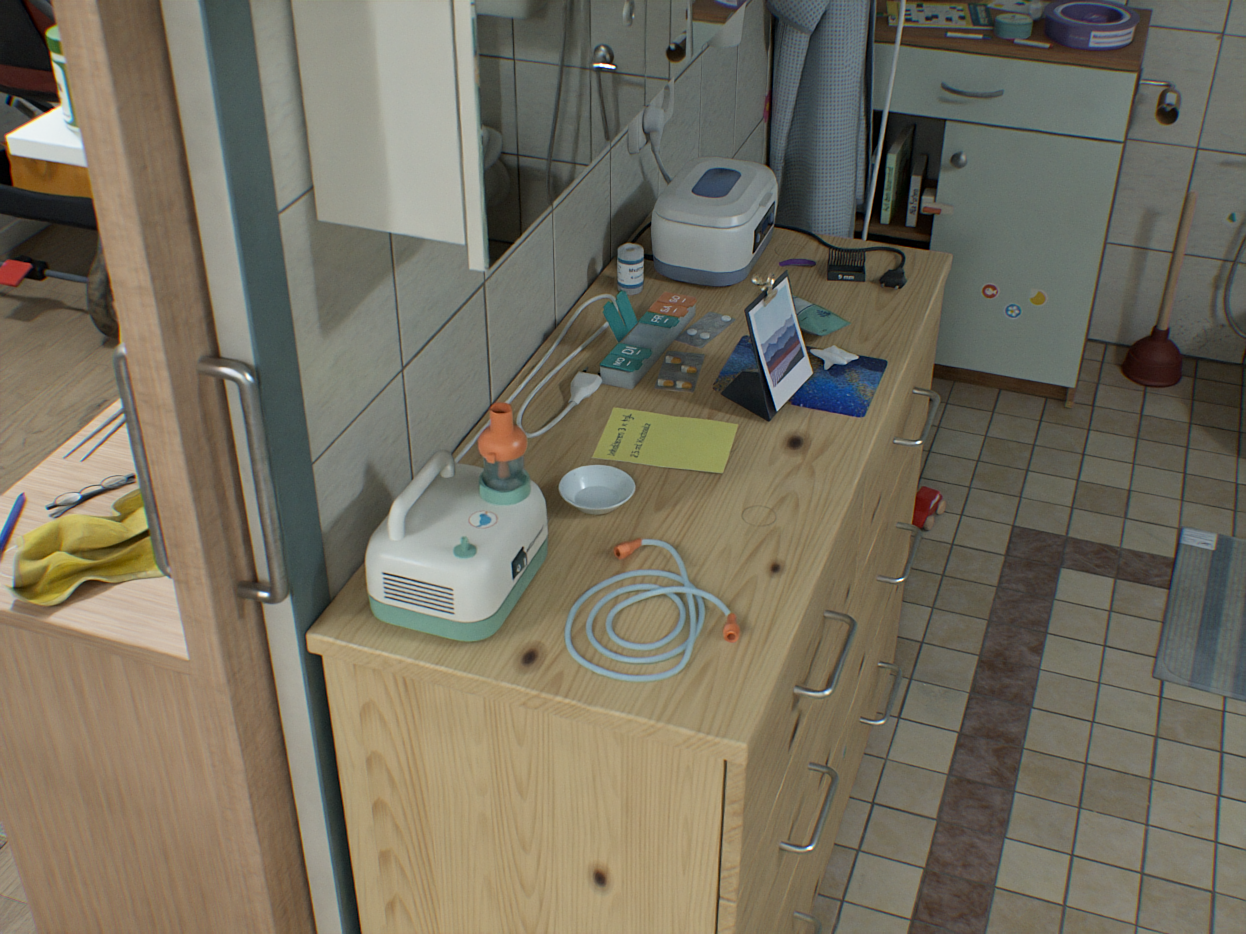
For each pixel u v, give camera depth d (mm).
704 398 1811
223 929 1861
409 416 1600
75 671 1683
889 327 1955
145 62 1133
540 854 1532
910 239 3336
